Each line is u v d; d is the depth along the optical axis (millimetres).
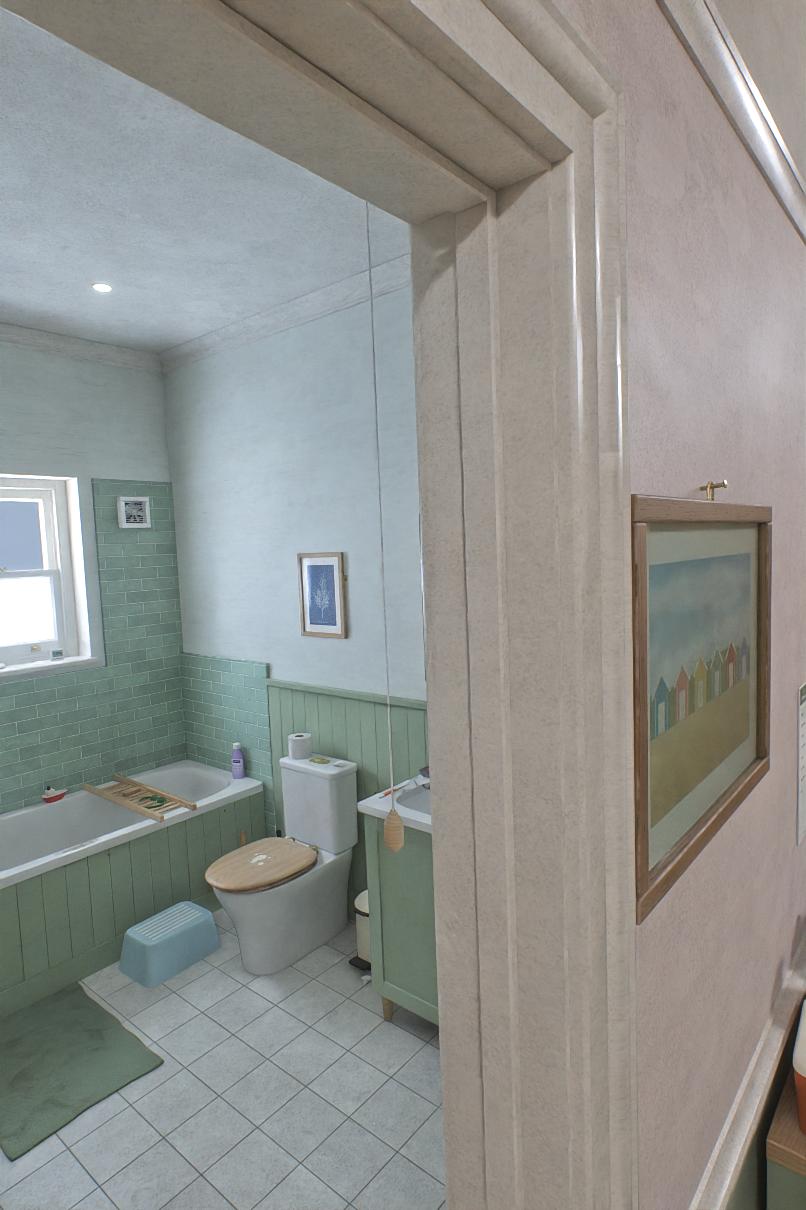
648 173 633
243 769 3660
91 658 3610
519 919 560
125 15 319
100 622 3666
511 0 404
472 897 589
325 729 3258
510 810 549
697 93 735
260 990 2756
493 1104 580
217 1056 2403
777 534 1082
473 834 583
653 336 652
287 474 3299
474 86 405
